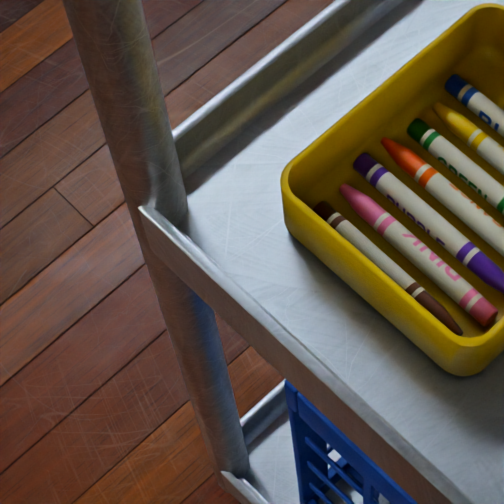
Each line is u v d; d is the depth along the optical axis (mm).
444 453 444
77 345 1022
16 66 1167
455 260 477
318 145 470
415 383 457
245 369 1001
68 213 1084
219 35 1165
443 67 508
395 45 532
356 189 495
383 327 469
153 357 1012
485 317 456
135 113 422
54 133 1126
